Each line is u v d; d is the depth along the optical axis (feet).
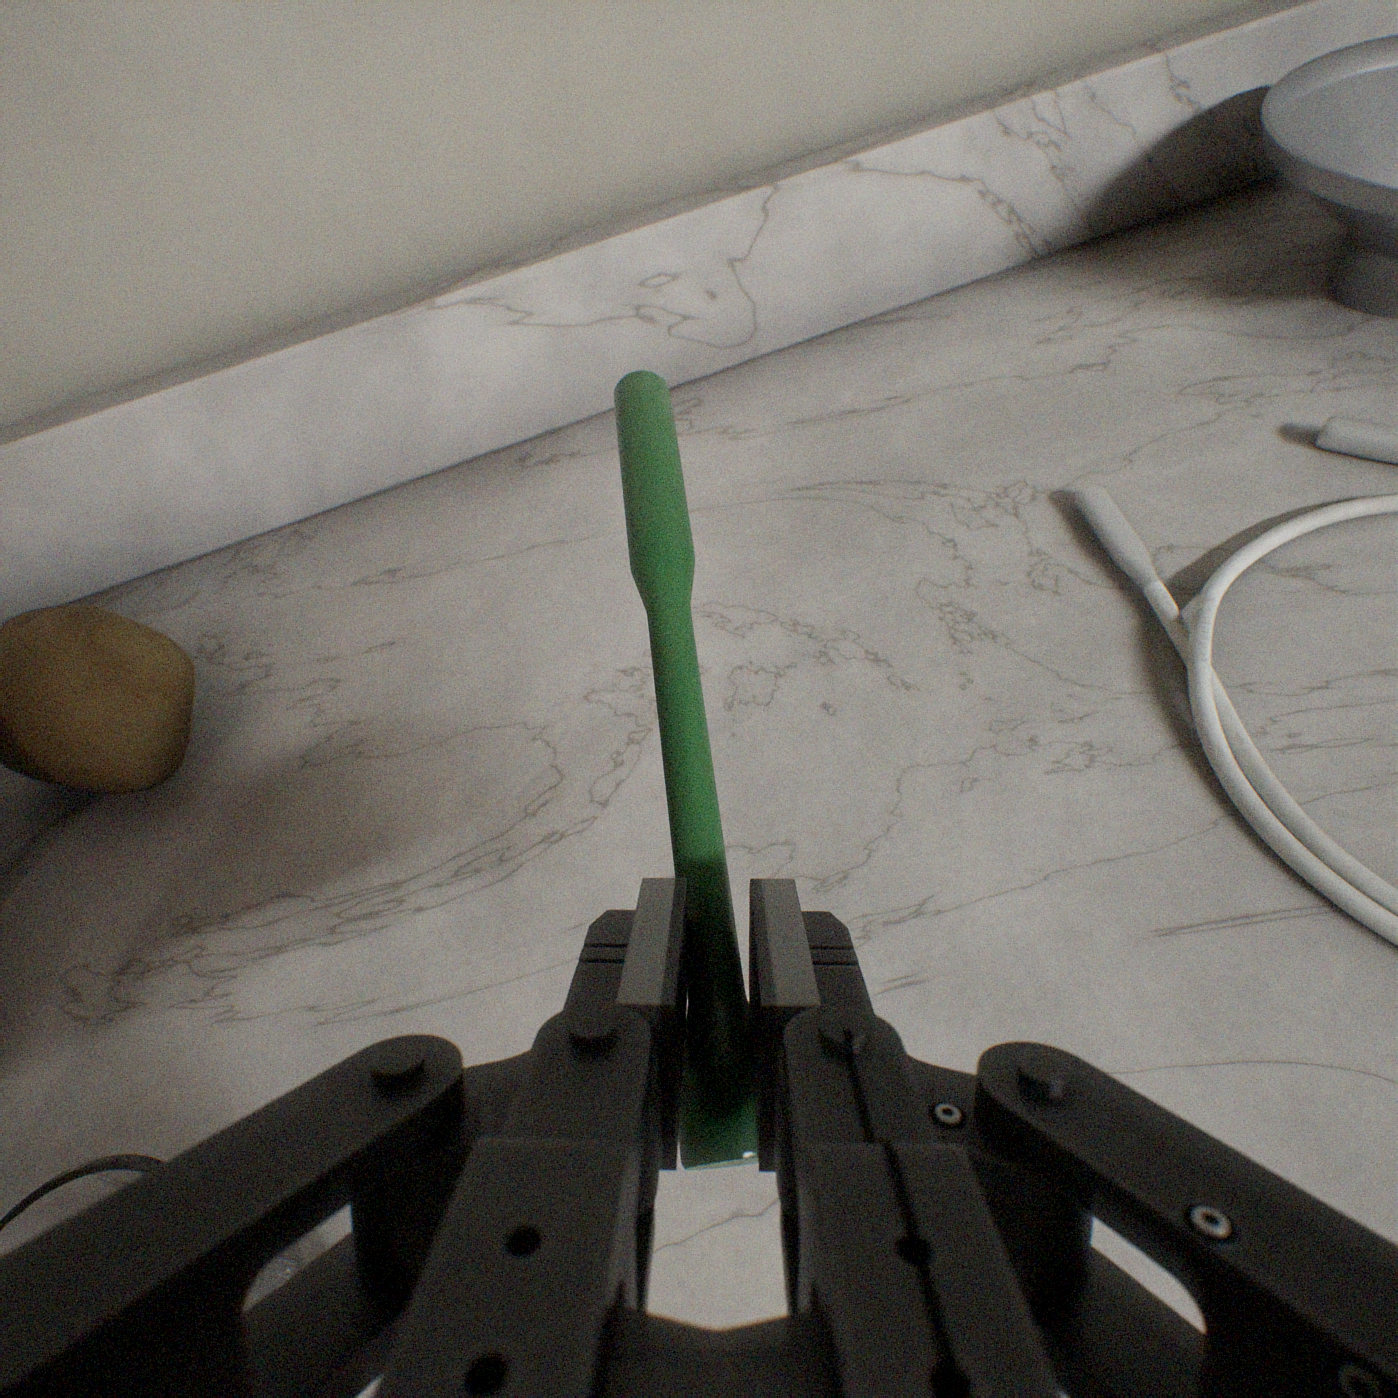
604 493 1.128
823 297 1.209
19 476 1.030
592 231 1.078
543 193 1.048
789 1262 0.272
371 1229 0.259
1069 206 1.230
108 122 0.866
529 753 0.894
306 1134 0.241
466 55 0.922
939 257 1.222
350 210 0.994
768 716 0.871
